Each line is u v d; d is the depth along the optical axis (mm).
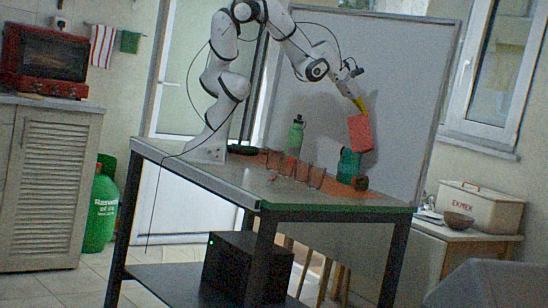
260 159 3333
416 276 3089
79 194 3774
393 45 3091
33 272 3739
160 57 4297
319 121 3431
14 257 3641
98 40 4176
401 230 2913
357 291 4161
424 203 3527
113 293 3339
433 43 2922
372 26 3197
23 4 3948
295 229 3712
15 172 3538
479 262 2249
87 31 4200
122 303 3547
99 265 4021
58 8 4061
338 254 3458
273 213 2455
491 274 2245
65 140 3668
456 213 3261
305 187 2842
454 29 2822
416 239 3099
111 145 4461
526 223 3372
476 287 2213
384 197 2982
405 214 2898
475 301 2209
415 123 2966
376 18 3181
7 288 3479
